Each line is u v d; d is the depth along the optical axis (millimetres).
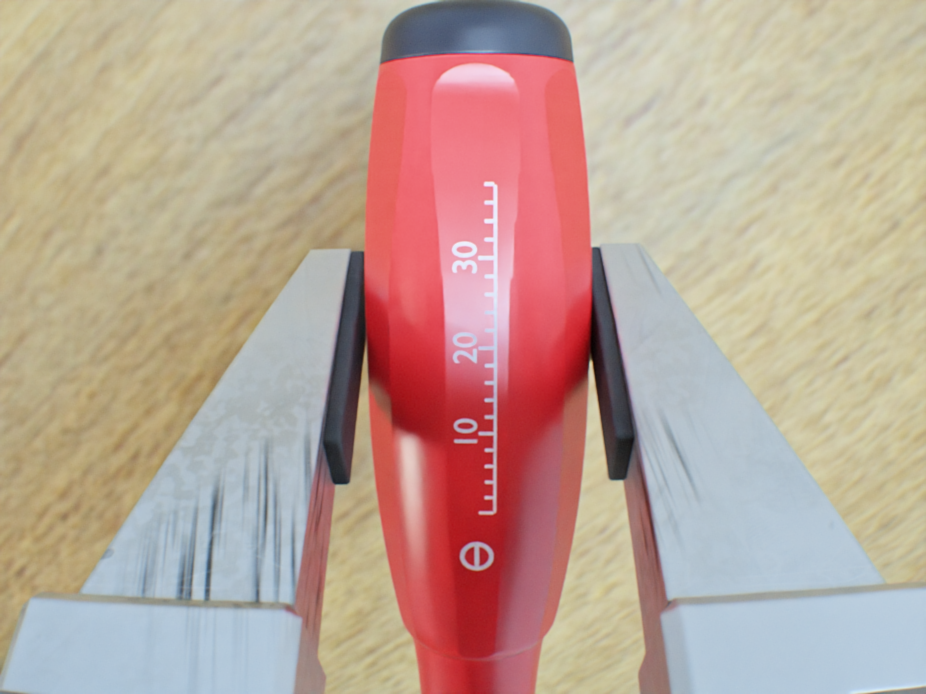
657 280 102
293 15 331
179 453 84
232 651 66
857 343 387
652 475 80
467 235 89
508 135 88
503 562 98
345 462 90
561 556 104
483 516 96
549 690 466
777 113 346
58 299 376
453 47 87
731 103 345
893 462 412
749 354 388
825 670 62
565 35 92
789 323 382
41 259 368
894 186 358
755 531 74
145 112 345
